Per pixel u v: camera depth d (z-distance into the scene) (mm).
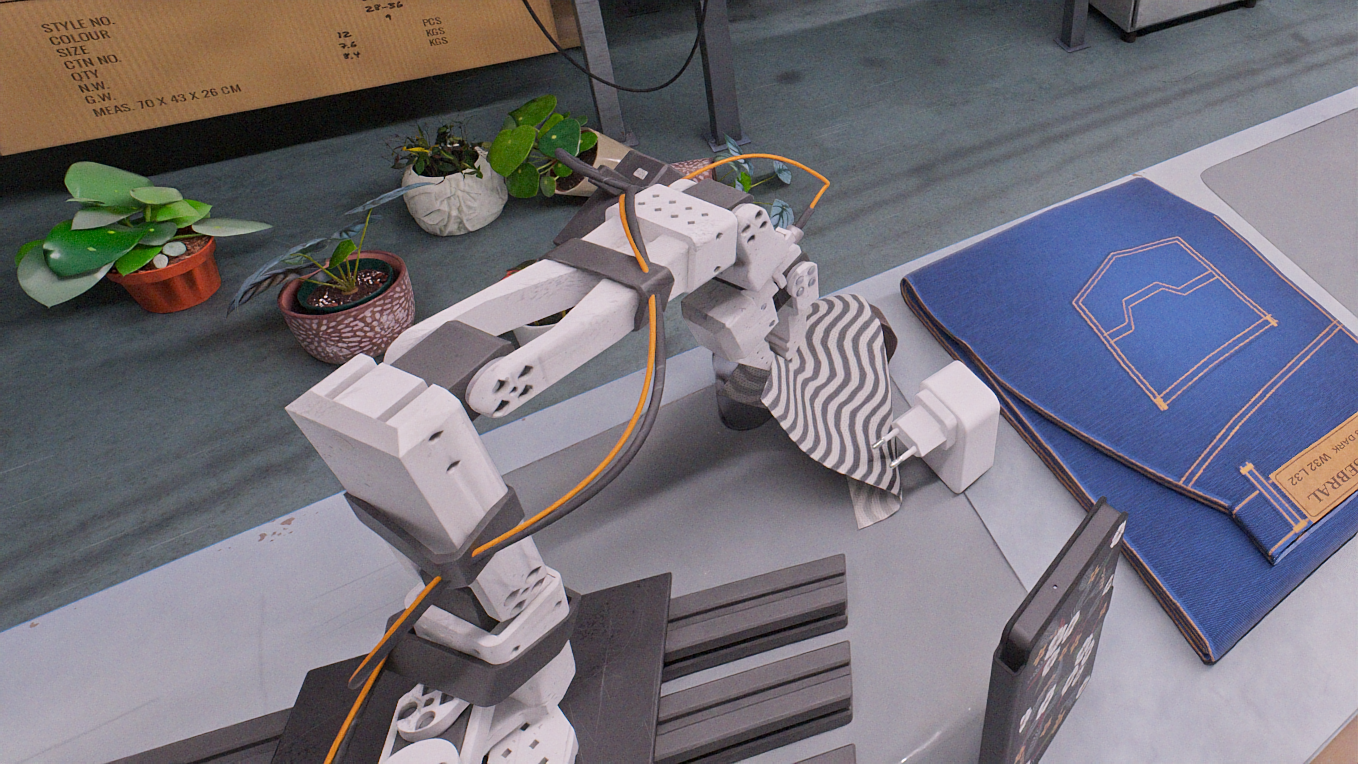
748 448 699
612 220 489
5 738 541
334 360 1609
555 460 678
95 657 570
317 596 599
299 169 1981
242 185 1932
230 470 1480
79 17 1596
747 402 679
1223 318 820
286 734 514
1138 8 2689
